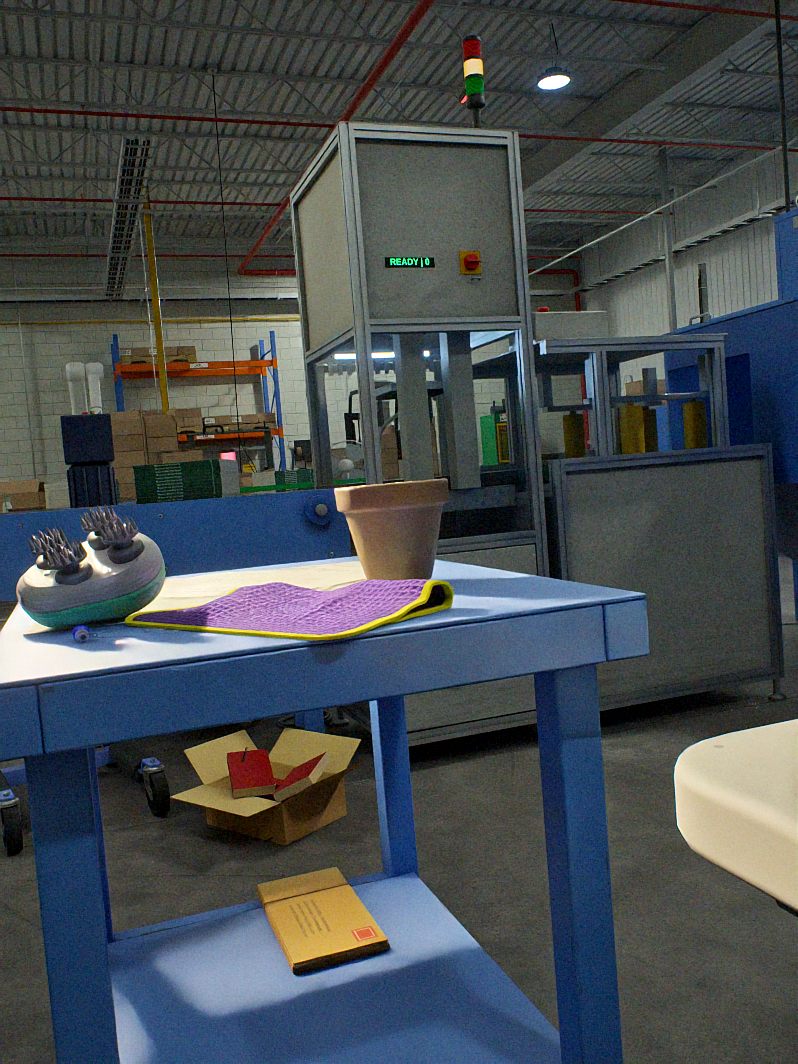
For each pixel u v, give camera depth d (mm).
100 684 582
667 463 3087
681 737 2918
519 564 2892
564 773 742
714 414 3153
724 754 502
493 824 2329
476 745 3008
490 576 911
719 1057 1365
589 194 15681
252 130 11736
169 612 795
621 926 1770
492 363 3410
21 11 7635
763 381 3329
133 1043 901
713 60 9520
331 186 2858
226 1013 940
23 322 15433
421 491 856
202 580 1063
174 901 2035
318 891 1174
